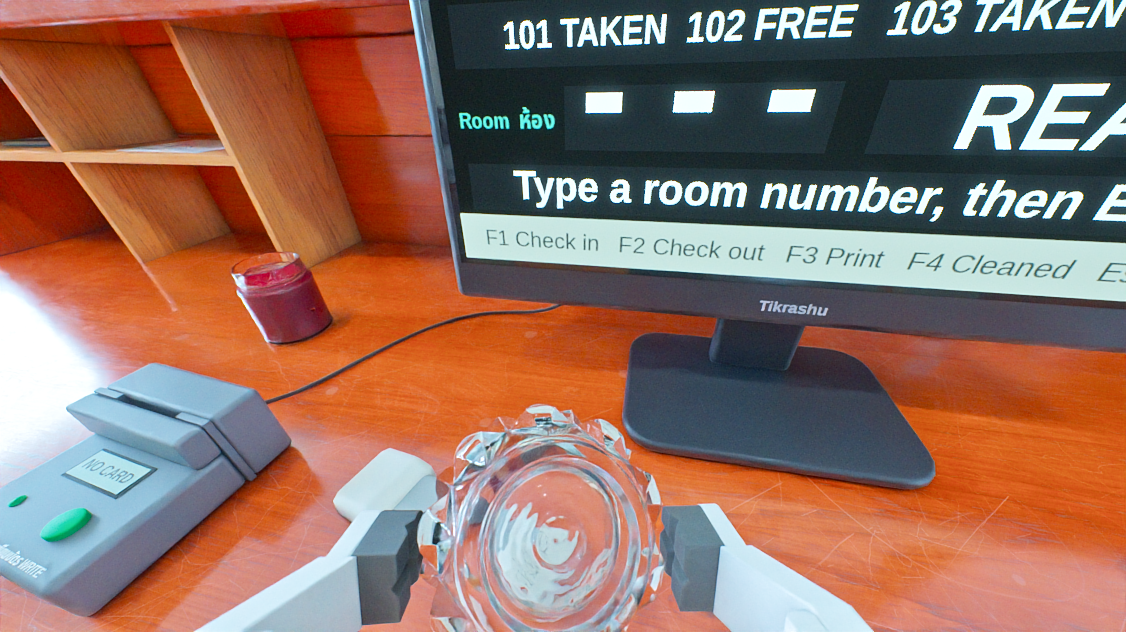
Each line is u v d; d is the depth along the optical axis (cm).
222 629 6.1
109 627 19.2
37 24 36.9
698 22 18.9
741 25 18.6
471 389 33.7
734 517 23.5
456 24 21.0
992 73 17.7
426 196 59.3
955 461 26.6
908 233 21.6
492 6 20.3
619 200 23.9
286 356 38.2
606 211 24.4
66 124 50.2
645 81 20.6
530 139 23.2
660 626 18.9
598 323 42.4
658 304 27.0
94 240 68.7
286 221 52.3
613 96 21.2
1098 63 16.9
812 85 19.2
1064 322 22.4
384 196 60.8
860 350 37.4
